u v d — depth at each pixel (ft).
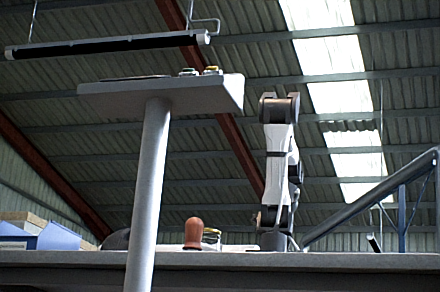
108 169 60.278
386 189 29.628
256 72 46.500
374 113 48.044
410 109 47.409
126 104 3.308
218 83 3.046
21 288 6.983
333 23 41.540
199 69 44.145
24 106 53.477
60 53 18.153
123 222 68.772
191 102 3.231
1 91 52.174
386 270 5.243
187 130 53.465
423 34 41.324
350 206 32.840
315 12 41.141
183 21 42.261
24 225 28.698
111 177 61.159
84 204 64.730
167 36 17.260
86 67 48.327
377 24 40.973
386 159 53.059
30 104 53.135
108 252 5.882
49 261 6.013
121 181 61.426
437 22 39.948
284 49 44.061
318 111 49.077
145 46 17.467
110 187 61.585
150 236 3.017
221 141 54.198
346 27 41.482
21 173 57.105
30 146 57.112
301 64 45.064
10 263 6.134
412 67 43.902
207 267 5.644
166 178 60.017
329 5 40.348
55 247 6.687
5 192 54.907
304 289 5.469
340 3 40.102
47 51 18.211
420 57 43.212
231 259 5.557
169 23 40.868
